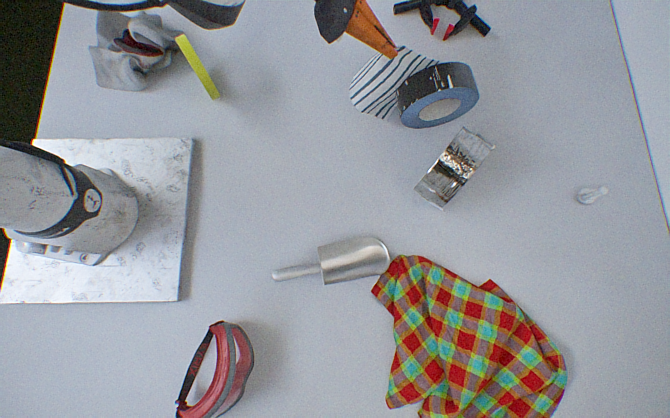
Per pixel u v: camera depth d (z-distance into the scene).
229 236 0.650
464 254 0.644
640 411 0.582
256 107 0.716
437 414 0.543
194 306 0.619
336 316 0.616
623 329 0.614
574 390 0.589
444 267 0.638
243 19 0.769
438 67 0.577
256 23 0.767
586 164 0.690
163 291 0.608
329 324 0.613
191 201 0.666
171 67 0.738
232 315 0.615
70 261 0.611
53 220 0.486
